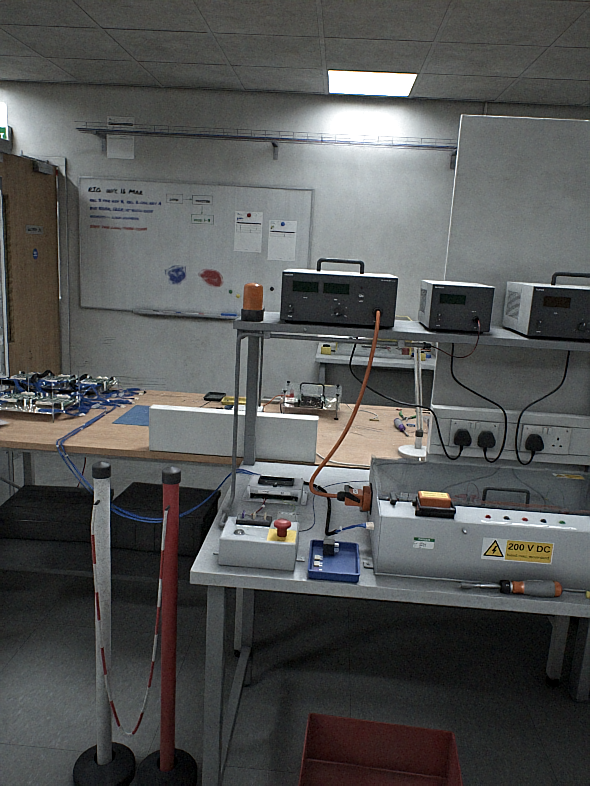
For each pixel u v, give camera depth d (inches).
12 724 77.62
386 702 85.20
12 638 94.14
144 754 74.23
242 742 76.88
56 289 195.51
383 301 64.40
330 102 181.10
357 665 92.52
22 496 107.33
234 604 106.48
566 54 134.41
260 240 189.83
